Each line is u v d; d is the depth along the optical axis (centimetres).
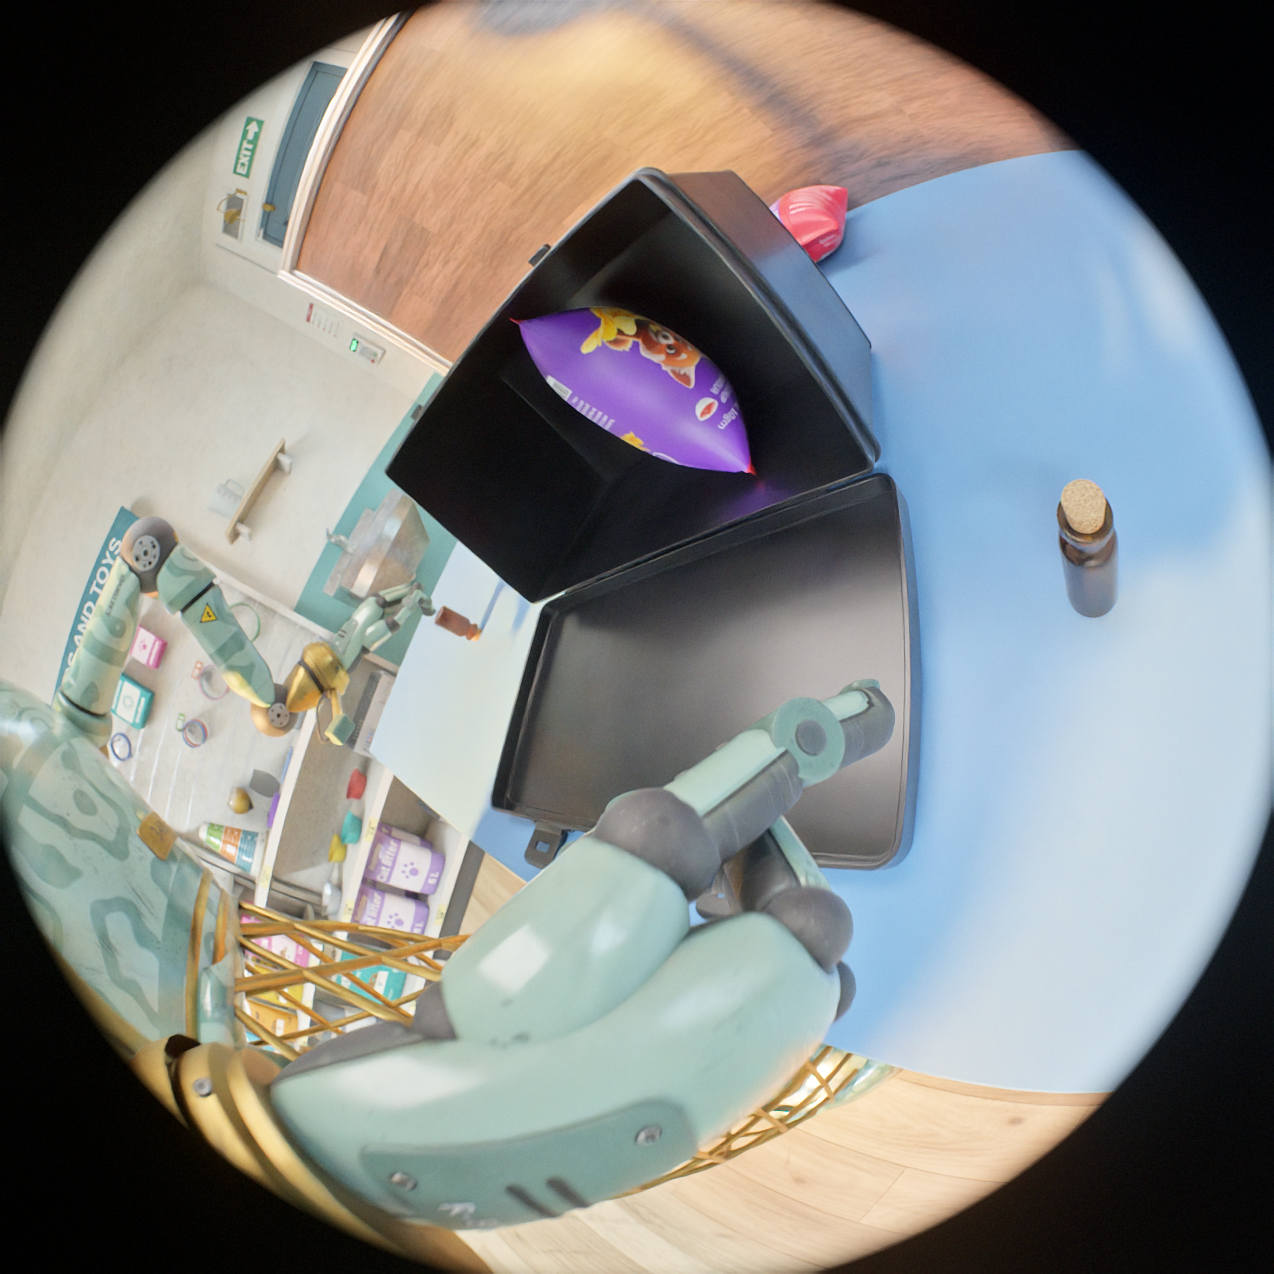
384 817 184.7
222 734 144.4
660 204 21.4
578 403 28.9
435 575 209.7
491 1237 63.0
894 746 17.9
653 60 27.3
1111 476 13.7
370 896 151.5
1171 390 10.5
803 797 20.1
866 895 16.3
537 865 30.6
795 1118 44.5
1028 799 13.1
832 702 8.4
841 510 24.7
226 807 141.4
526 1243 57.1
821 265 40.8
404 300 77.3
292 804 160.3
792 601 25.0
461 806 44.6
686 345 27.8
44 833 8.5
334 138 36.8
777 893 6.5
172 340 119.9
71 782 12.5
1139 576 11.8
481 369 33.1
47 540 86.7
